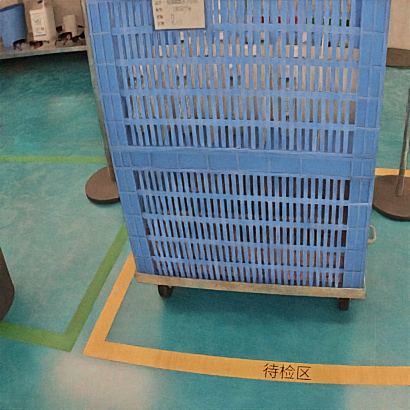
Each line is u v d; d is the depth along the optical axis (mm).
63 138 1870
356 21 1123
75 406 849
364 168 875
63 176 1604
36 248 1251
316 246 975
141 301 1127
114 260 1244
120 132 833
